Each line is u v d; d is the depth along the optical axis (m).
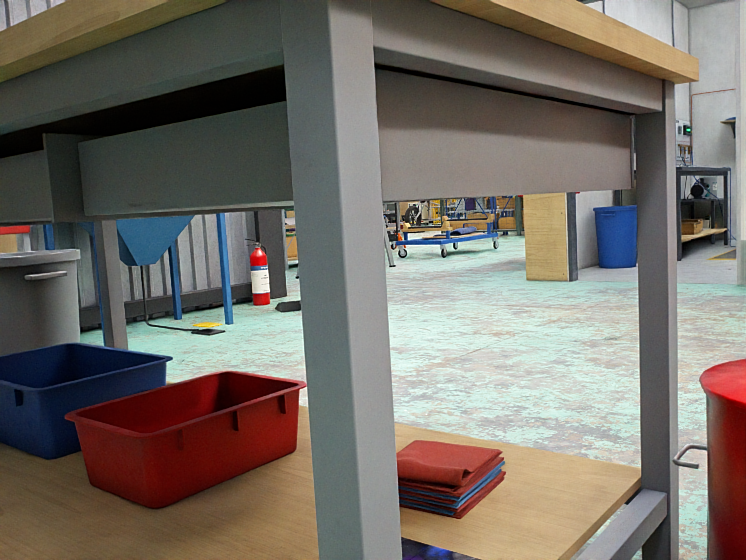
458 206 14.128
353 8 0.524
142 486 1.196
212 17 0.589
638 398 2.365
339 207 0.520
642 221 1.160
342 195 0.520
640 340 1.186
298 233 0.549
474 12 0.656
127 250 4.121
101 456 1.265
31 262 2.212
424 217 22.728
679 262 6.646
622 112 1.163
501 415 2.269
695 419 2.114
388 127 0.651
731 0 8.756
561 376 2.714
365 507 0.549
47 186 1.028
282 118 0.714
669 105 1.130
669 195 1.140
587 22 0.790
